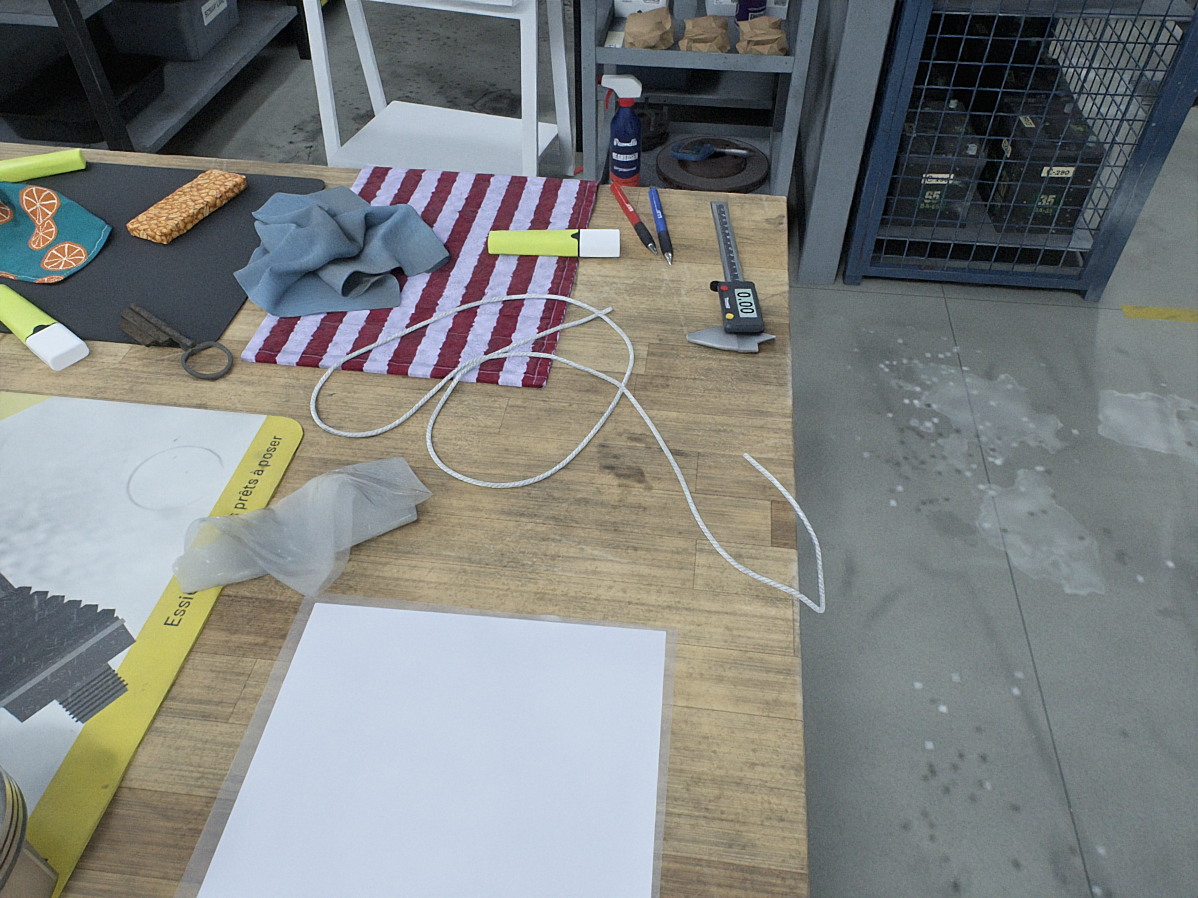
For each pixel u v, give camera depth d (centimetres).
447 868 44.8
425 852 45.4
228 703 51.3
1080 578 157.6
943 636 149.0
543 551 59.1
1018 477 174.8
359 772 48.3
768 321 77.0
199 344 73.1
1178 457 178.8
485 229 86.7
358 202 89.9
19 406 68.6
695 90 256.9
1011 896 120.4
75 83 257.4
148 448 65.5
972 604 153.6
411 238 83.2
